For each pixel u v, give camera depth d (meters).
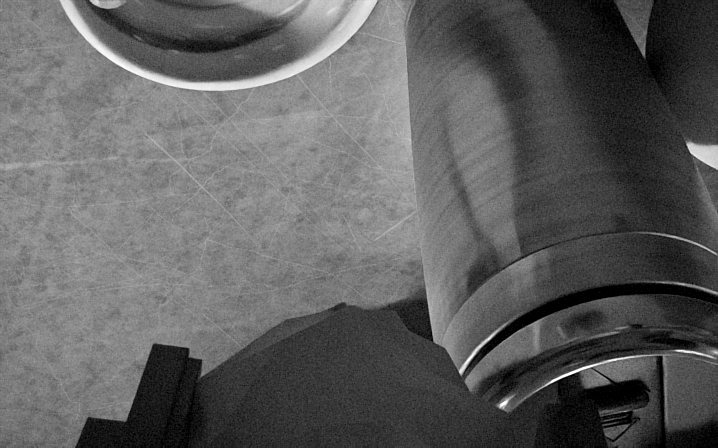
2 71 0.571
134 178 0.608
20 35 0.562
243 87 0.556
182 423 0.235
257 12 0.554
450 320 0.468
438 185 0.499
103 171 0.604
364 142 0.608
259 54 0.556
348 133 0.604
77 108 0.584
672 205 0.466
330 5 0.548
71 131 0.591
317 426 0.237
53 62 0.571
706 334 0.433
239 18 0.554
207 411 0.247
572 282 0.443
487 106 0.499
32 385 0.672
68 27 0.562
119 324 0.655
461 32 0.529
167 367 0.249
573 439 0.244
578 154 0.474
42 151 0.595
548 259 0.450
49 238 0.622
